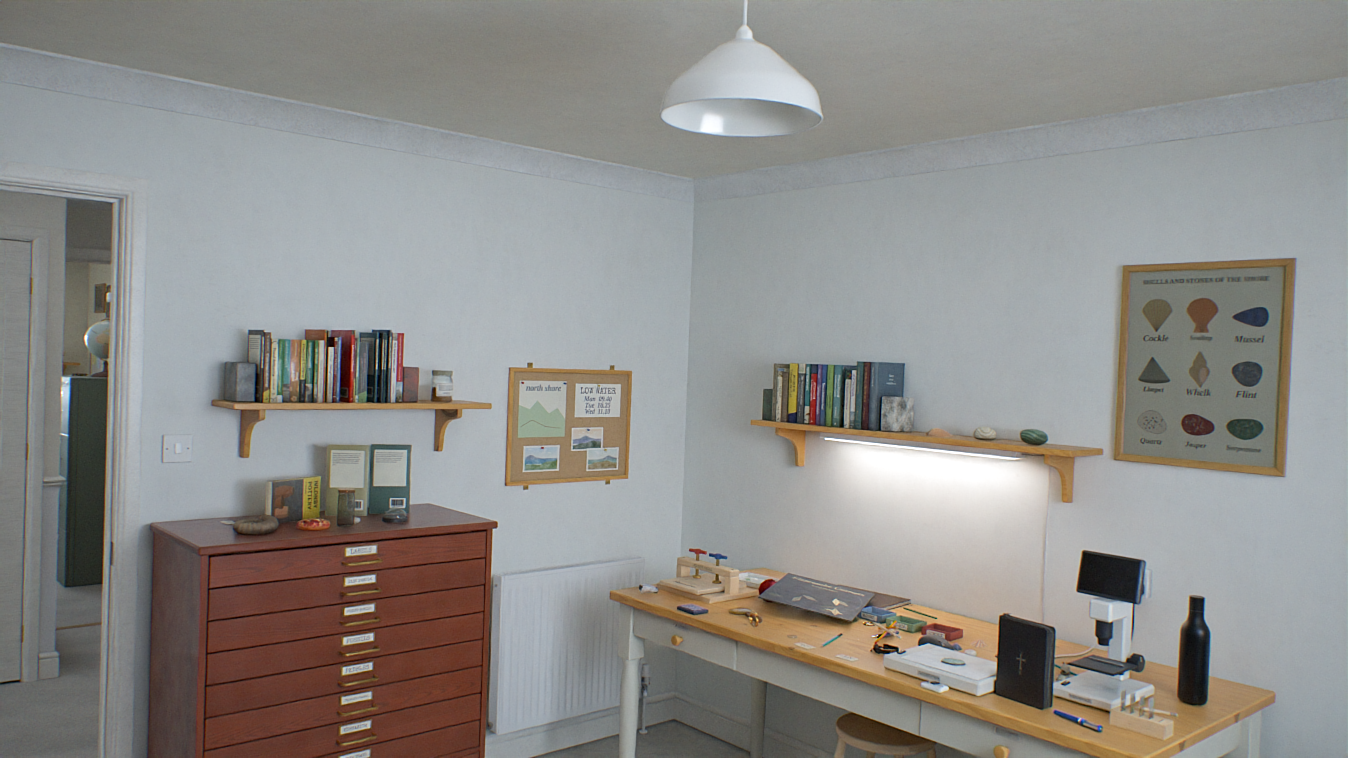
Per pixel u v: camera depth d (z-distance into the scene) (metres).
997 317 3.403
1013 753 2.497
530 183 3.960
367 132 3.489
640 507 4.389
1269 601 2.779
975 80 2.748
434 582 3.233
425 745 3.235
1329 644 2.672
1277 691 2.761
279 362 3.168
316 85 3.068
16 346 4.642
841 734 3.124
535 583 3.944
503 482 3.934
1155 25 2.266
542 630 3.982
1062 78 2.699
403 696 3.178
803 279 4.039
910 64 2.626
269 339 3.142
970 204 3.486
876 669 2.807
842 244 3.896
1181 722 2.469
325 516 3.326
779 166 4.025
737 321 4.309
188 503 3.186
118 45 2.729
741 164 4.041
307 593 2.965
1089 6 2.165
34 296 4.665
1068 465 3.171
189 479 3.185
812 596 3.437
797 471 4.047
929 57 2.561
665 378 4.453
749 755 4.161
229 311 3.243
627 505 4.342
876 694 2.810
